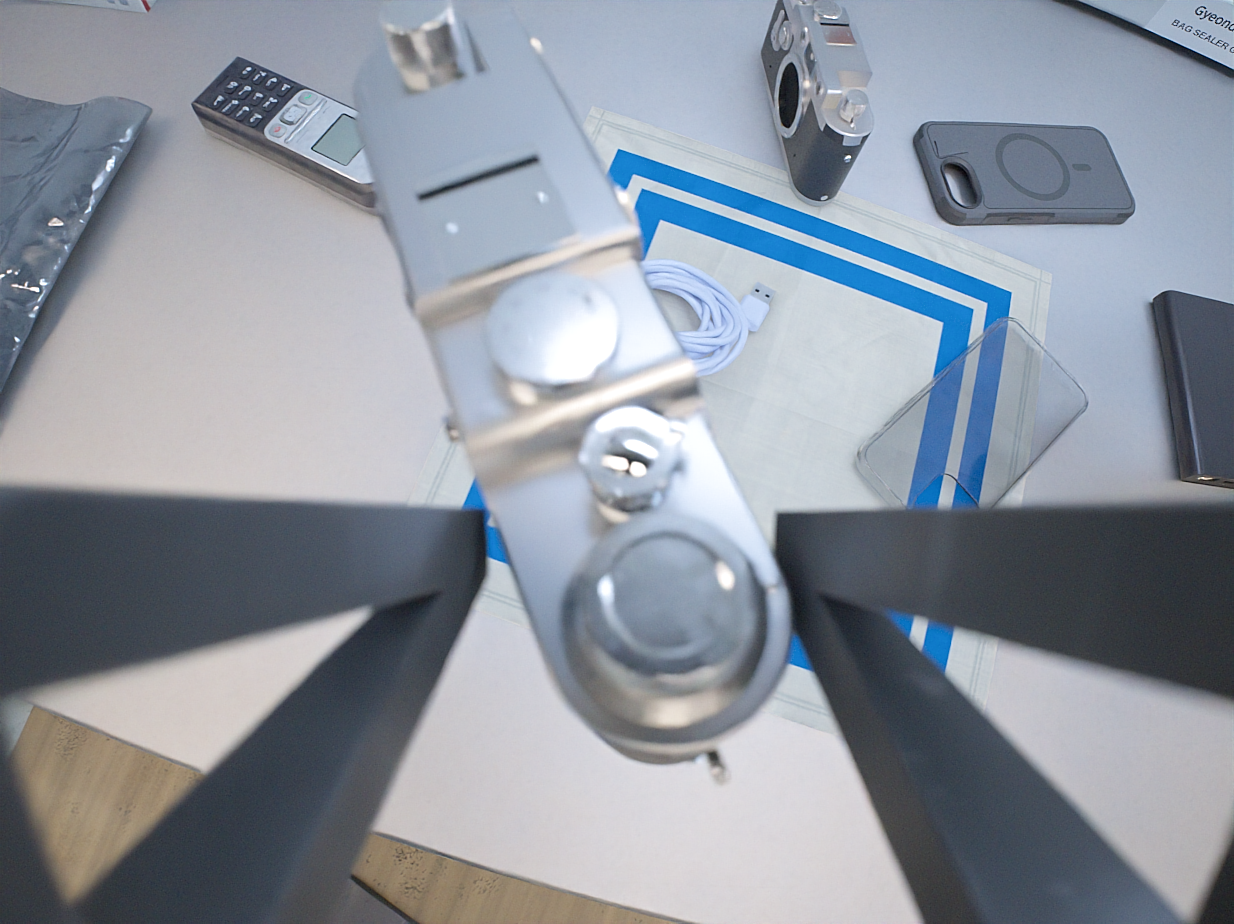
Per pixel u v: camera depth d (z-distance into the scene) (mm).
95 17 447
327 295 398
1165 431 423
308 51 449
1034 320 436
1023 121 488
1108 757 360
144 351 379
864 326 422
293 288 398
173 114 427
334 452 372
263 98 406
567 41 469
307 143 399
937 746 64
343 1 465
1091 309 444
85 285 387
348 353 389
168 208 406
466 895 410
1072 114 496
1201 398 413
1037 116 491
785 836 337
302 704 69
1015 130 469
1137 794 356
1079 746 361
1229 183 495
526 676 349
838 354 415
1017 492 400
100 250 395
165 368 377
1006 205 447
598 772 338
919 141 461
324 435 375
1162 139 500
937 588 57
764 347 412
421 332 397
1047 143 468
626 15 481
